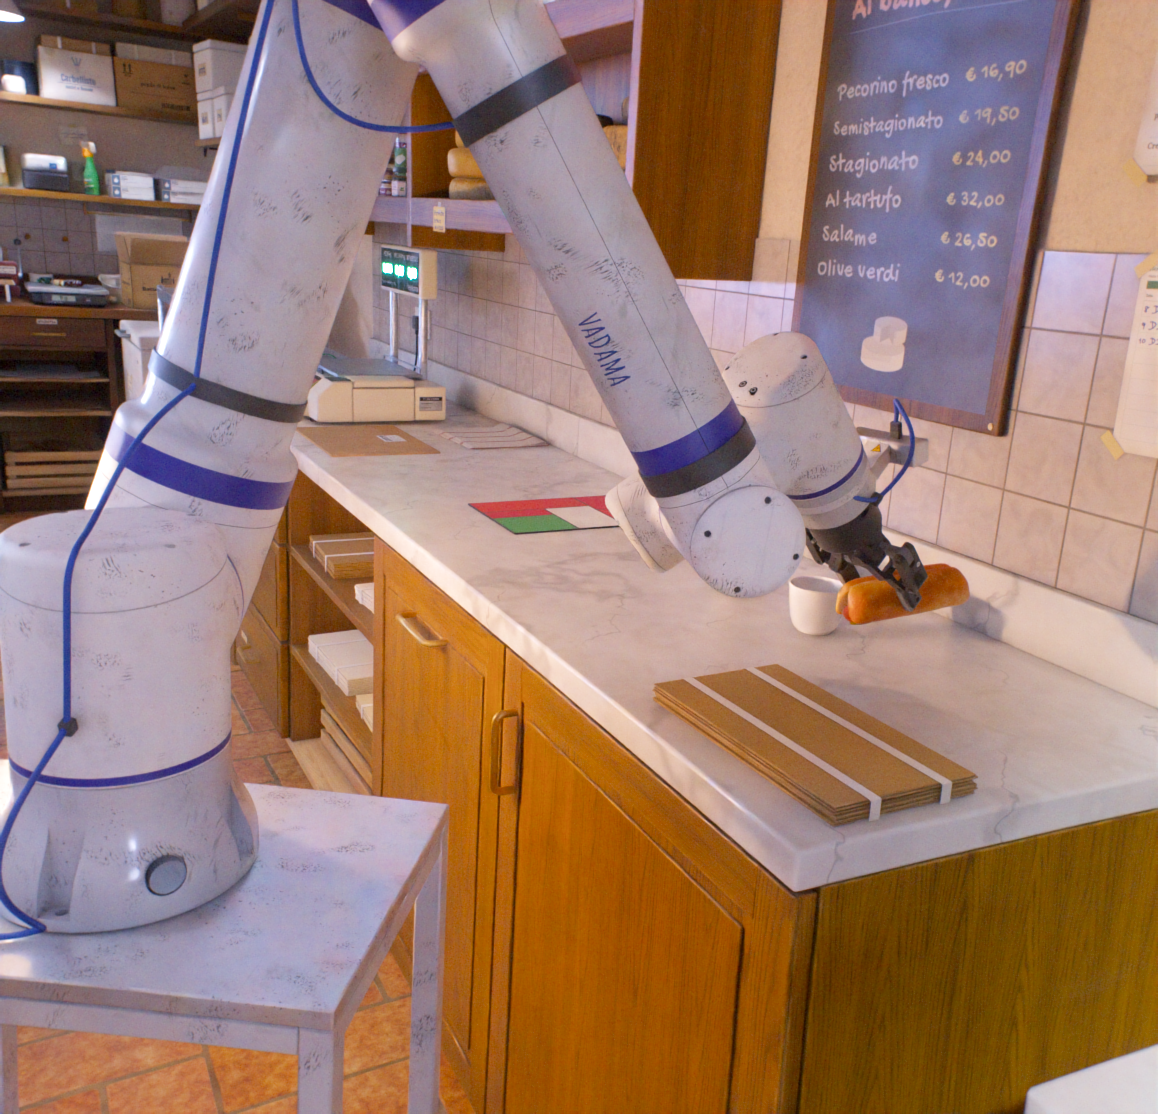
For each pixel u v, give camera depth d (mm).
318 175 967
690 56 1833
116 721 869
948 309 1574
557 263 900
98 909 884
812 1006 1038
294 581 2790
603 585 1678
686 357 929
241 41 5179
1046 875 1140
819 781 1067
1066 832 1137
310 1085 831
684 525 982
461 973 1791
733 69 1872
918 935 1079
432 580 1776
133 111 5396
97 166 5645
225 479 1009
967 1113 1176
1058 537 1458
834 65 1748
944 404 1591
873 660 1439
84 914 883
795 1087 1057
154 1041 2058
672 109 1842
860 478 1165
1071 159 1419
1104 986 1227
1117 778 1162
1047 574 1477
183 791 912
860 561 1253
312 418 2838
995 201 1494
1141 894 1216
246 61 973
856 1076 1088
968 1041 1150
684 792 1143
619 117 2344
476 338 3124
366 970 887
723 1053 1124
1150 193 1332
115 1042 2054
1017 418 1501
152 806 898
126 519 935
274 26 948
